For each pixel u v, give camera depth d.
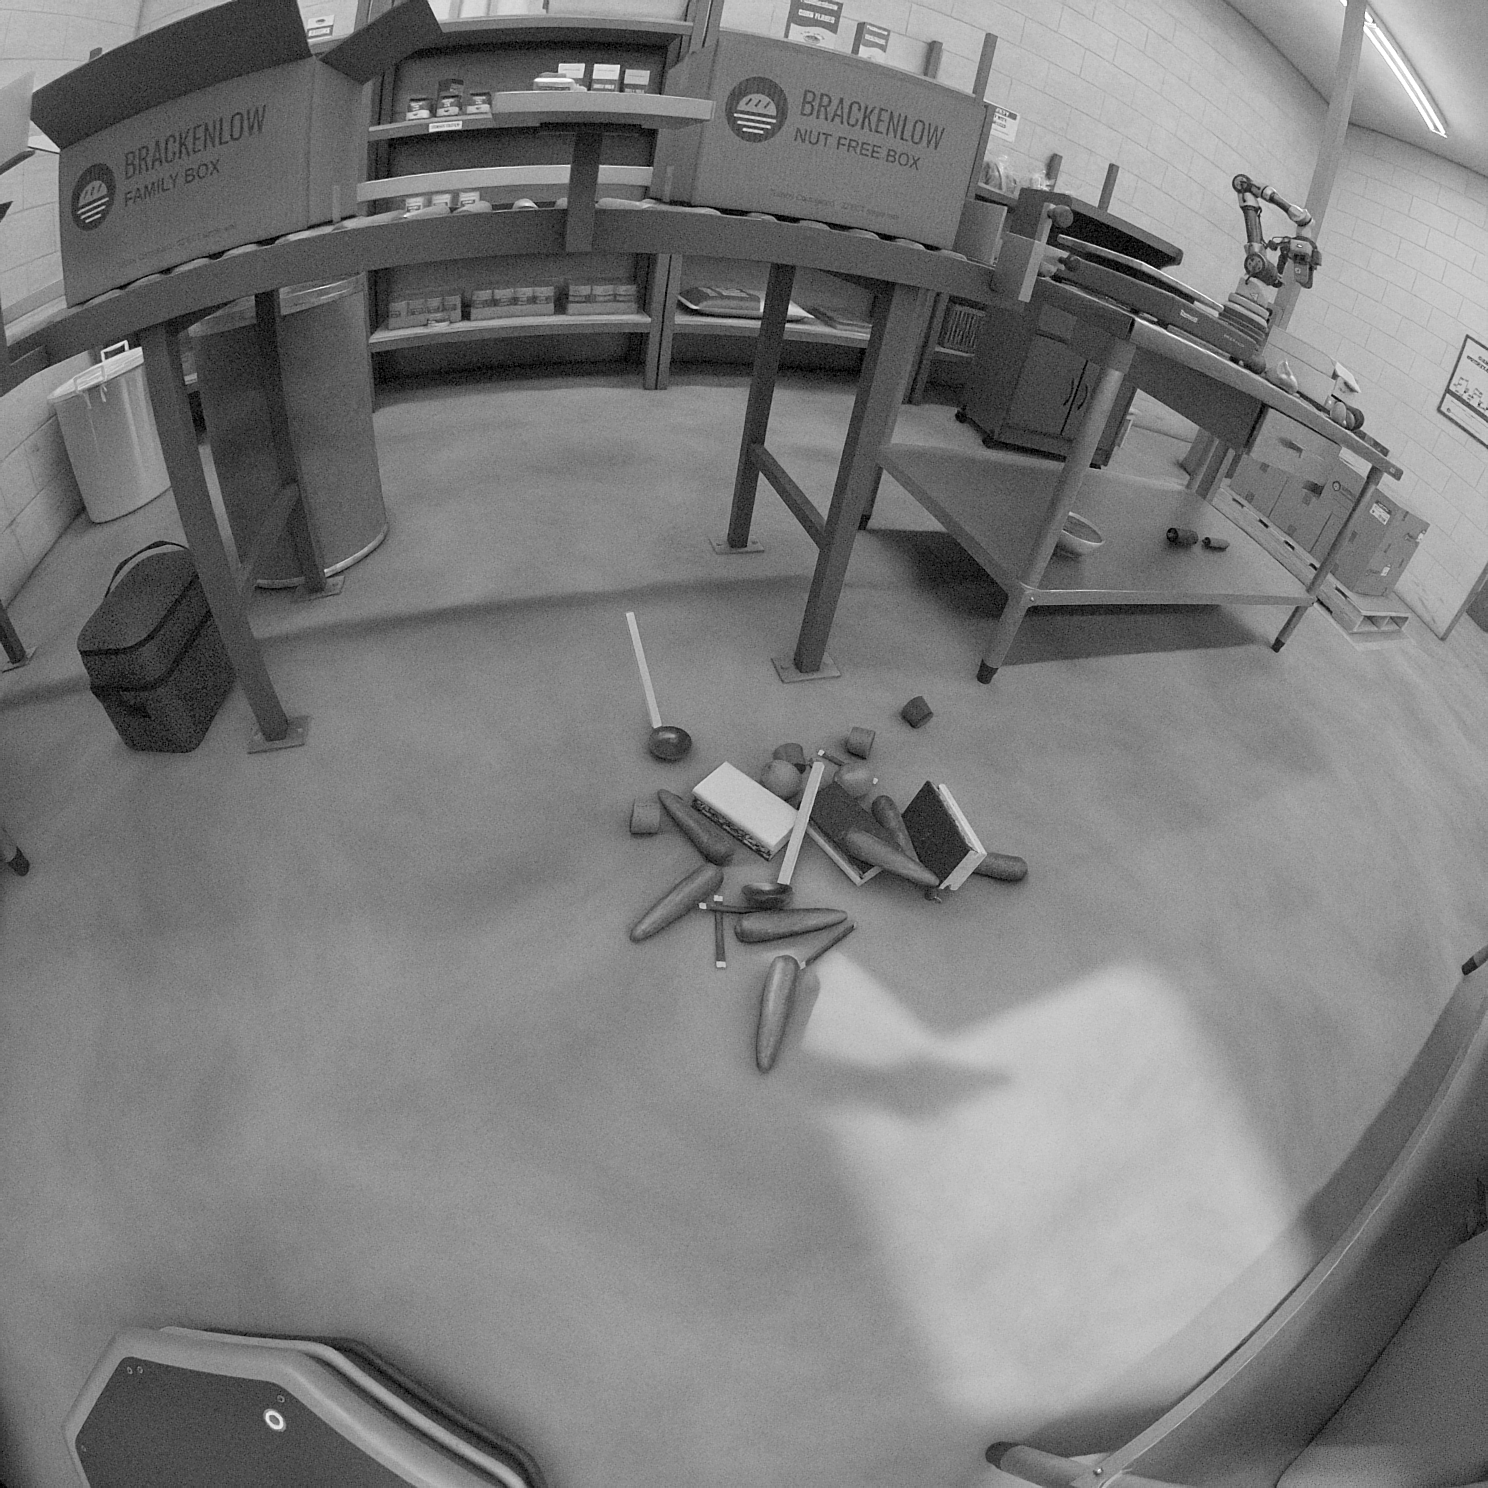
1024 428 2.424
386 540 1.424
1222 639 1.767
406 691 1.098
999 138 2.158
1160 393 1.204
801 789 1.087
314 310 0.904
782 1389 0.478
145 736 0.853
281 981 0.699
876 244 0.699
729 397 2.419
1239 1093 0.770
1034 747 1.250
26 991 0.518
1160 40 1.635
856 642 1.387
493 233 0.558
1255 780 1.309
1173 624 1.750
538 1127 0.662
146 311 0.417
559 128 0.467
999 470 1.627
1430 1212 0.379
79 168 0.252
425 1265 0.510
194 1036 0.604
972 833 0.945
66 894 0.652
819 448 2.145
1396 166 1.684
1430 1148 0.448
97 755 0.843
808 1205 0.645
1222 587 1.439
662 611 1.360
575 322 2.071
